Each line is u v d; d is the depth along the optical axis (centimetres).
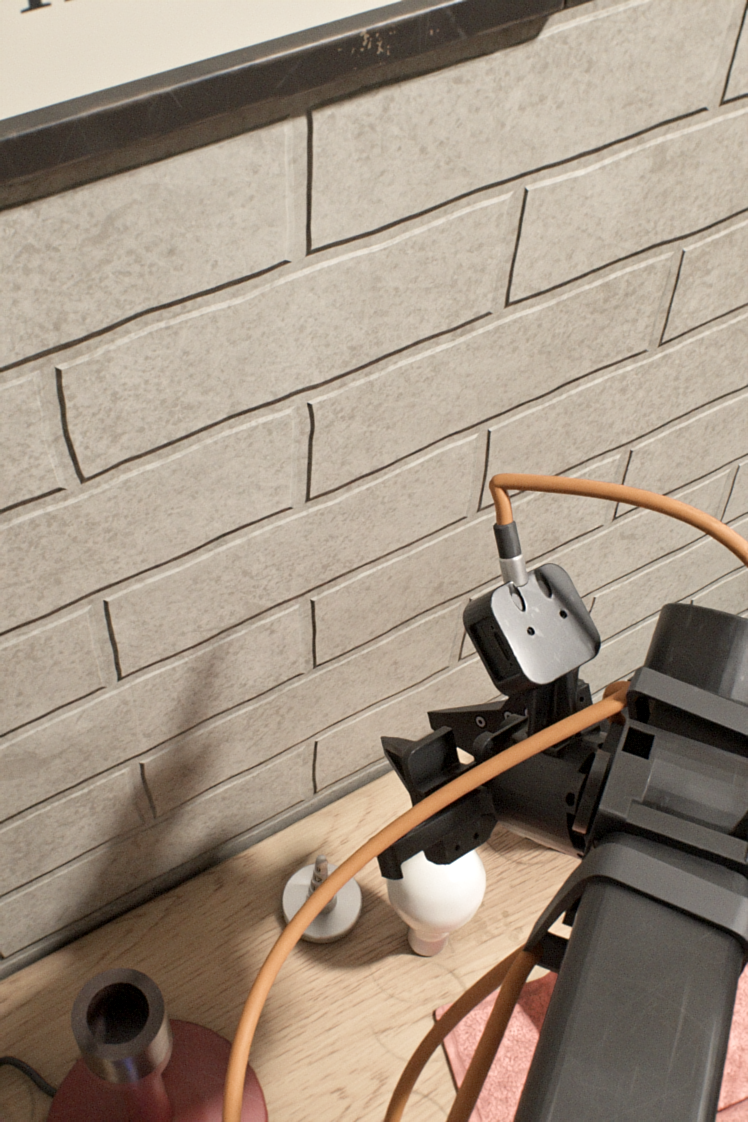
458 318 62.4
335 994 81.7
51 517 56.7
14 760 67.4
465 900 75.3
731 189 67.2
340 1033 80.2
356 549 71.2
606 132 59.0
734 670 52.7
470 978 82.6
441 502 72.6
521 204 59.3
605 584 91.1
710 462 87.1
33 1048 79.3
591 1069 36.4
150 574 63.0
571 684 57.4
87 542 59.0
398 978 82.5
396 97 51.0
